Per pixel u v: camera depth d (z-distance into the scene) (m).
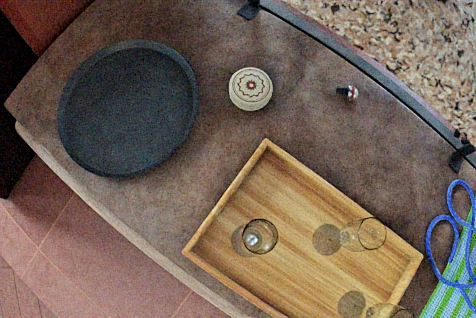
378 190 0.705
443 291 0.652
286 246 0.660
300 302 0.634
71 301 1.163
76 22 0.773
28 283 1.162
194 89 0.724
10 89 0.936
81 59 0.745
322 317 0.628
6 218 1.220
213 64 0.754
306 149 0.718
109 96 0.720
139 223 0.663
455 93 0.211
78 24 0.771
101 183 0.677
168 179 0.687
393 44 0.220
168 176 0.689
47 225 1.229
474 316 0.636
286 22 0.818
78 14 0.822
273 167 0.696
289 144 0.718
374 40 0.230
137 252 1.232
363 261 0.659
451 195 0.712
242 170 0.660
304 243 0.663
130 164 0.686
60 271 1.189
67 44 0.755
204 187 0.688
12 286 1.150
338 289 0.643
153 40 0.764
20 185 1.260
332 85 0.758
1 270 1.161
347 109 0.746
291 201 0.682
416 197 0.706
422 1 0.216
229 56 0.762
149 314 1.177
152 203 0.674
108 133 0.699
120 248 1.231
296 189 0.688
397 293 0.622
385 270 0.656
